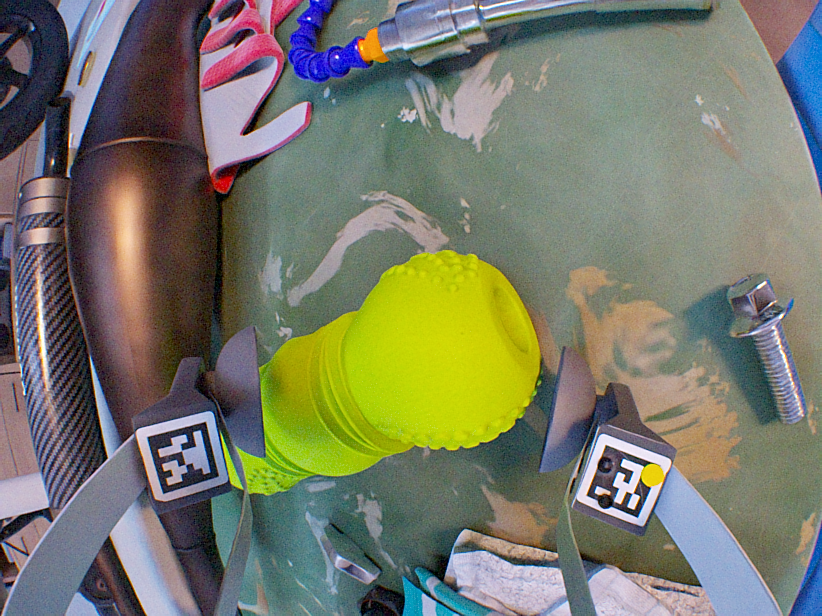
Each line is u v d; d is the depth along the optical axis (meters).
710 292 0.111
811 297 0.090
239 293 0.238
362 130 0.179
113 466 0.059
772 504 0.097
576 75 0.126
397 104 0.168
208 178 0.213
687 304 0.115
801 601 0.126
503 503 0.155
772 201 0.095
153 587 0.285
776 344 0.088
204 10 0.226
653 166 0.117
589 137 0.127
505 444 0.154
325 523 0.214
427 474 0.174
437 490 0.172
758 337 0.091
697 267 0.112
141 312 0.174
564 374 0.101
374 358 0.106
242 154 0.210
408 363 0.100
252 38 0.191
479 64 0.146
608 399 0.108
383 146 0.173
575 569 0.052
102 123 0.165
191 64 0.211
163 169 0.179
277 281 0.217
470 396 0.099
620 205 0.124
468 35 0.128
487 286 0.109
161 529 0.290
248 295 0.233
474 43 0.133
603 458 0.081
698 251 0.112
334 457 0.131
